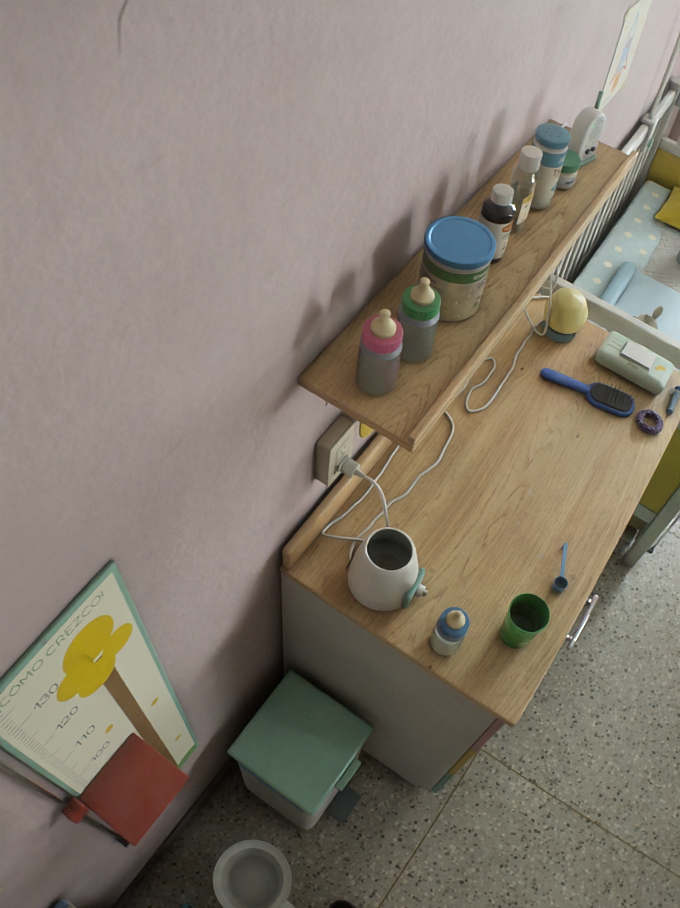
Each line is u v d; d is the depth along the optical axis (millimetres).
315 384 1063
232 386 916
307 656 1765
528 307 1850
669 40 2120
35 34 428
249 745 1714
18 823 1029
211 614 1283
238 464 1054
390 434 1029
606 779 2097
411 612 1416
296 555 1435
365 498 1542
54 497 715
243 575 1320
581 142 1327
